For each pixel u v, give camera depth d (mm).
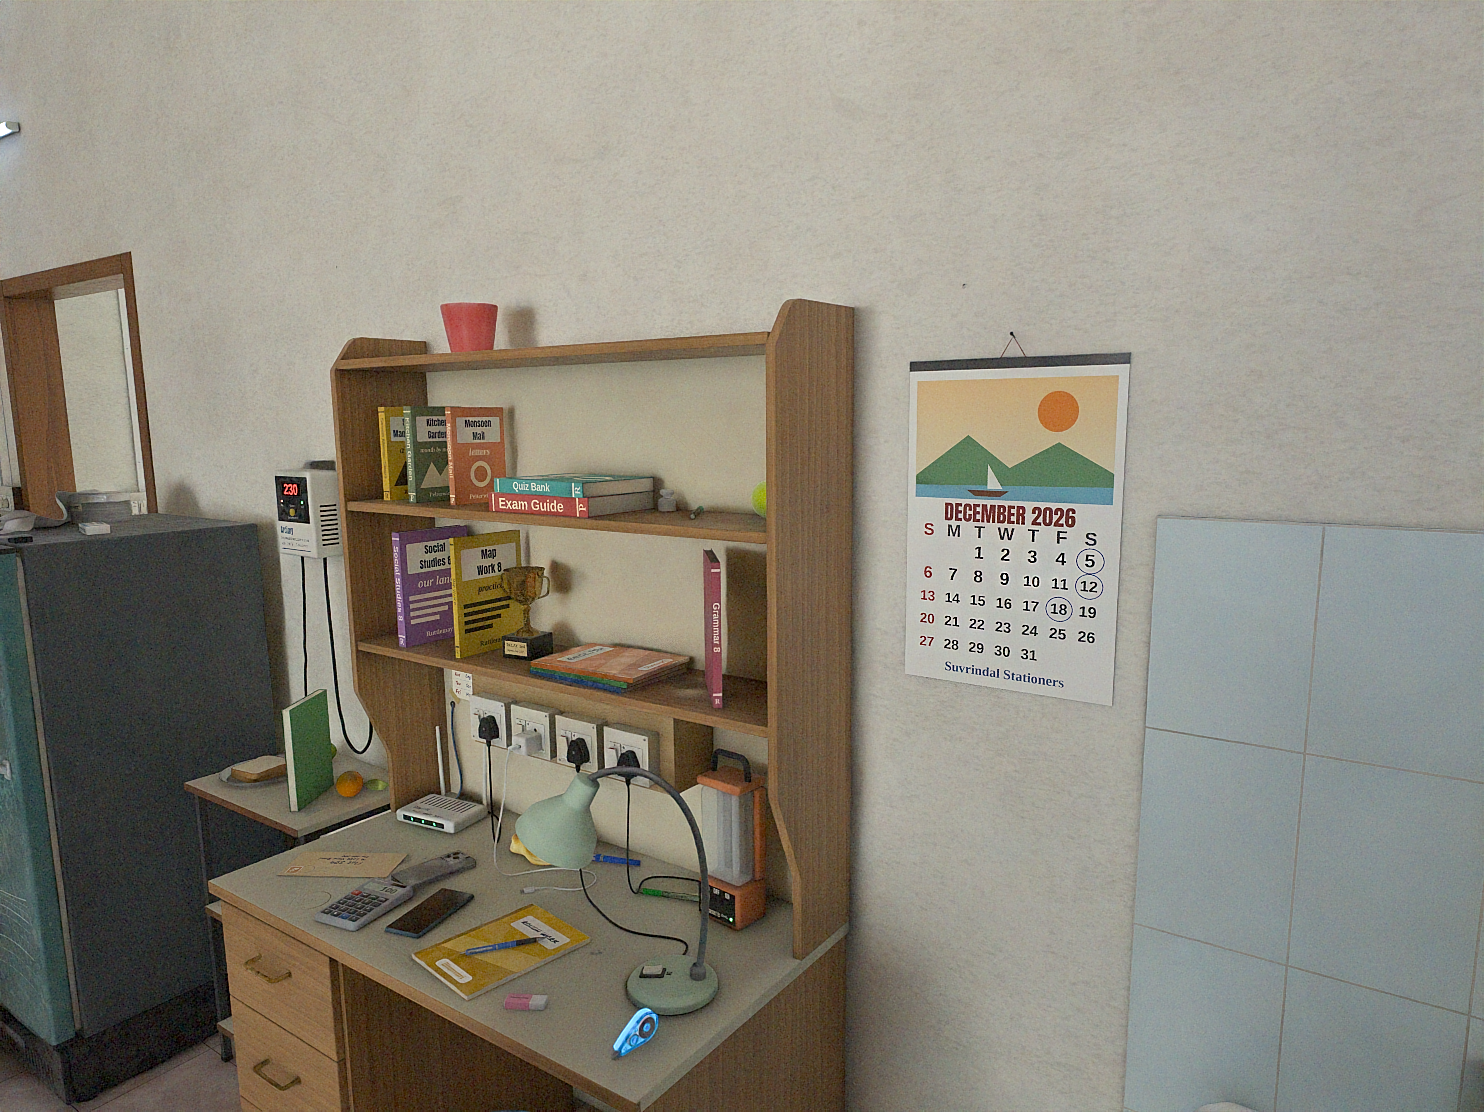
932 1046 1687
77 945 2341
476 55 1996
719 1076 1444
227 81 2521
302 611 2655
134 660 2392
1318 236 1208
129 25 2763
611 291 1874
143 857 2447
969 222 1457
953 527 1532
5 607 2166
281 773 2459
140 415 3027
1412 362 1171
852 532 1626
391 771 2213
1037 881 1535
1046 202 1389
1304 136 1203
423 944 1669
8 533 2425
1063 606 1449
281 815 2218
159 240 2828
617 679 1709
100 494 2643
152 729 2439
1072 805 1486
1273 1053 1360
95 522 2471
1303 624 1268
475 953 1618
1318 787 1283
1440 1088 1249
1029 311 1424
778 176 1632
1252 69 1224
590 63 1829
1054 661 1468
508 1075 2070
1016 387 1445
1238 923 1363
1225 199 1261
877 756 1673
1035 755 1509
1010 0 1380
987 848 1577
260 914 1800
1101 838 1467
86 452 3839
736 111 1662
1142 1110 1479
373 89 2195
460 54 2022
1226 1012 1389
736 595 1777
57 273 3228
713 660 1588
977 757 1566
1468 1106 1234
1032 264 1412
